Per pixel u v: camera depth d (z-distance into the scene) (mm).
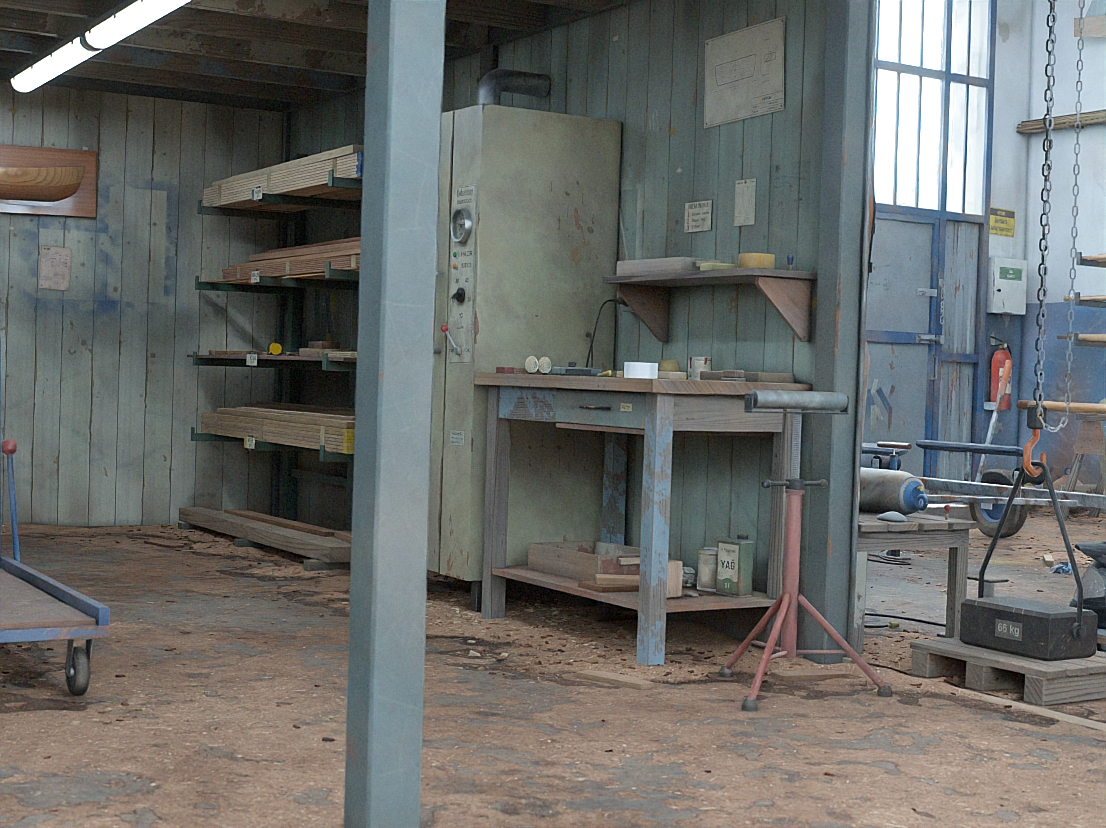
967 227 11652
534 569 5448
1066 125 11554
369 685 2655
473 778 3376
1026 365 12019
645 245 5705
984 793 3378
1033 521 10557
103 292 8097
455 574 5650
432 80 2664
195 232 8335
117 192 8114
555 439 5740
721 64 5336
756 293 5168
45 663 4470
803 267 4973
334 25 6370
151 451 8260
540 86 6249
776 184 5090
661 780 3412
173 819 2985
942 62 11437
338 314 7973
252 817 3020
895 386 11319
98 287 8083
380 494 2645
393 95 2629
